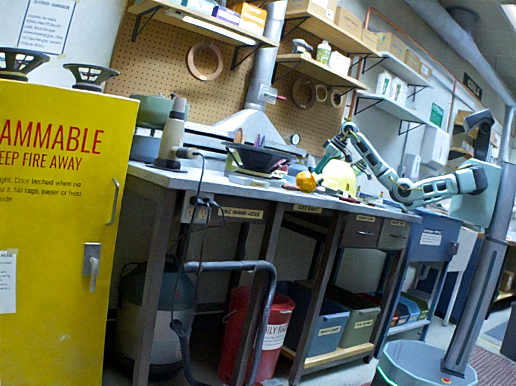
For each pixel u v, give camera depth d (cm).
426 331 287.9
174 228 210.1
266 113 217.6
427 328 287.3
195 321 236.8
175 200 131.4
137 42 163.2
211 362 206.7
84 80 128.5
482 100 388.5
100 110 121.6
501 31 285.2
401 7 262.9
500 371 254.8
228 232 231.8
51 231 124.4
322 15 192.5
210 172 178.1
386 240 204.7
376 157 152.8
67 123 116.6
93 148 124.4
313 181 166.4
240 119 195.1
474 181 146.5
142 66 168.8
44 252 125.0
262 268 153.8
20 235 118.3
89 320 142.2
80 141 121.1
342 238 181.3
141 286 165.5
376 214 187.0
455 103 349.1
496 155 453.0
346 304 248.6
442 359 191.2
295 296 240.5
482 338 322.9
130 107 127.2
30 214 118.4
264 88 196.1
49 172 118.2
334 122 250.9
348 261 309.1
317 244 268.8
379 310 224.2
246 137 201.0
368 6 242.1
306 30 214.9
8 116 104.5
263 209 154.8
